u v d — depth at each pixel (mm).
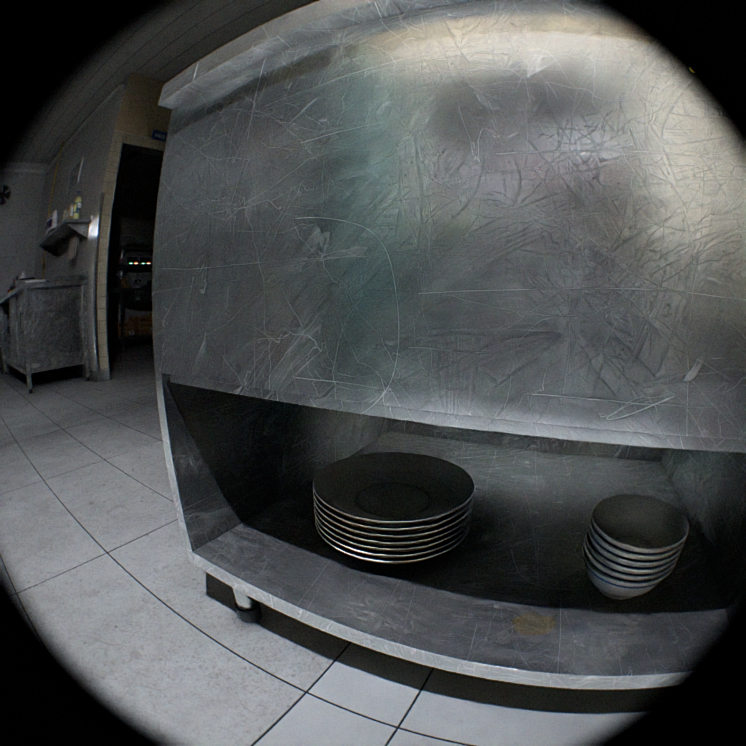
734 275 192
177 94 382
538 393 281
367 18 275
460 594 468
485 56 245
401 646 378
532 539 590
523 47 228
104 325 2650
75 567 594
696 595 344
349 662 504
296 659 501
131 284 5274
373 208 315
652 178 211
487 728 348
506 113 252
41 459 1095
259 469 684
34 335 2144
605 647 316
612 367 252
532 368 280
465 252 289
